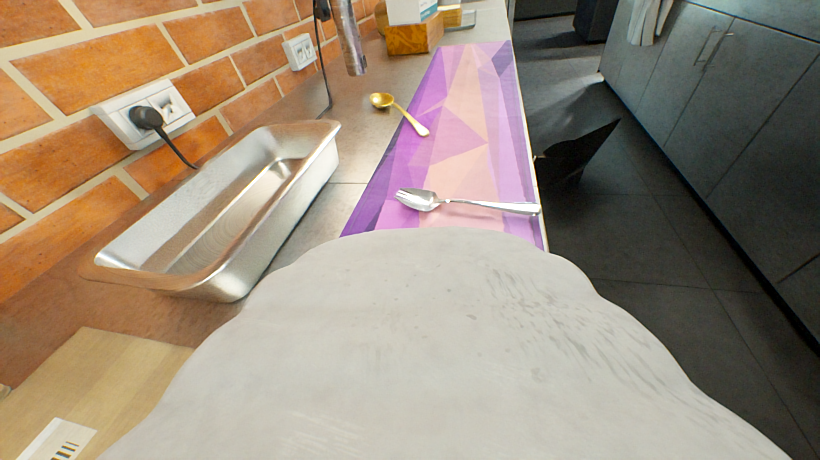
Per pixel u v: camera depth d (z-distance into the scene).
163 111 0.473
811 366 0.902
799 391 0.861
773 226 1.018
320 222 0.368
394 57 0.940
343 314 0.063
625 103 2.181
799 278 0.929
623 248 1.315
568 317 0.057
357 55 0.691
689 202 1.465
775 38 1.042
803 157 0.933
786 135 0.988
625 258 1.275
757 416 0.832
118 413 0.224
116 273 0.255
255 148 0.465
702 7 1.408
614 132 2.041
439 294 0.068
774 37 1.046
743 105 1.158
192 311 0.292
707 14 1.372
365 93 0.715
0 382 0.262
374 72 0.842
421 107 0.599
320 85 0.819
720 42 1.288
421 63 0.845
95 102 0.409
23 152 0.347
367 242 0.097
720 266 1.187
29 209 0.354
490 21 1.157
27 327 0.306
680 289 1.138
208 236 0.372
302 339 0.055
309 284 0.074
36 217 0.361
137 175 0.462
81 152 0.397
